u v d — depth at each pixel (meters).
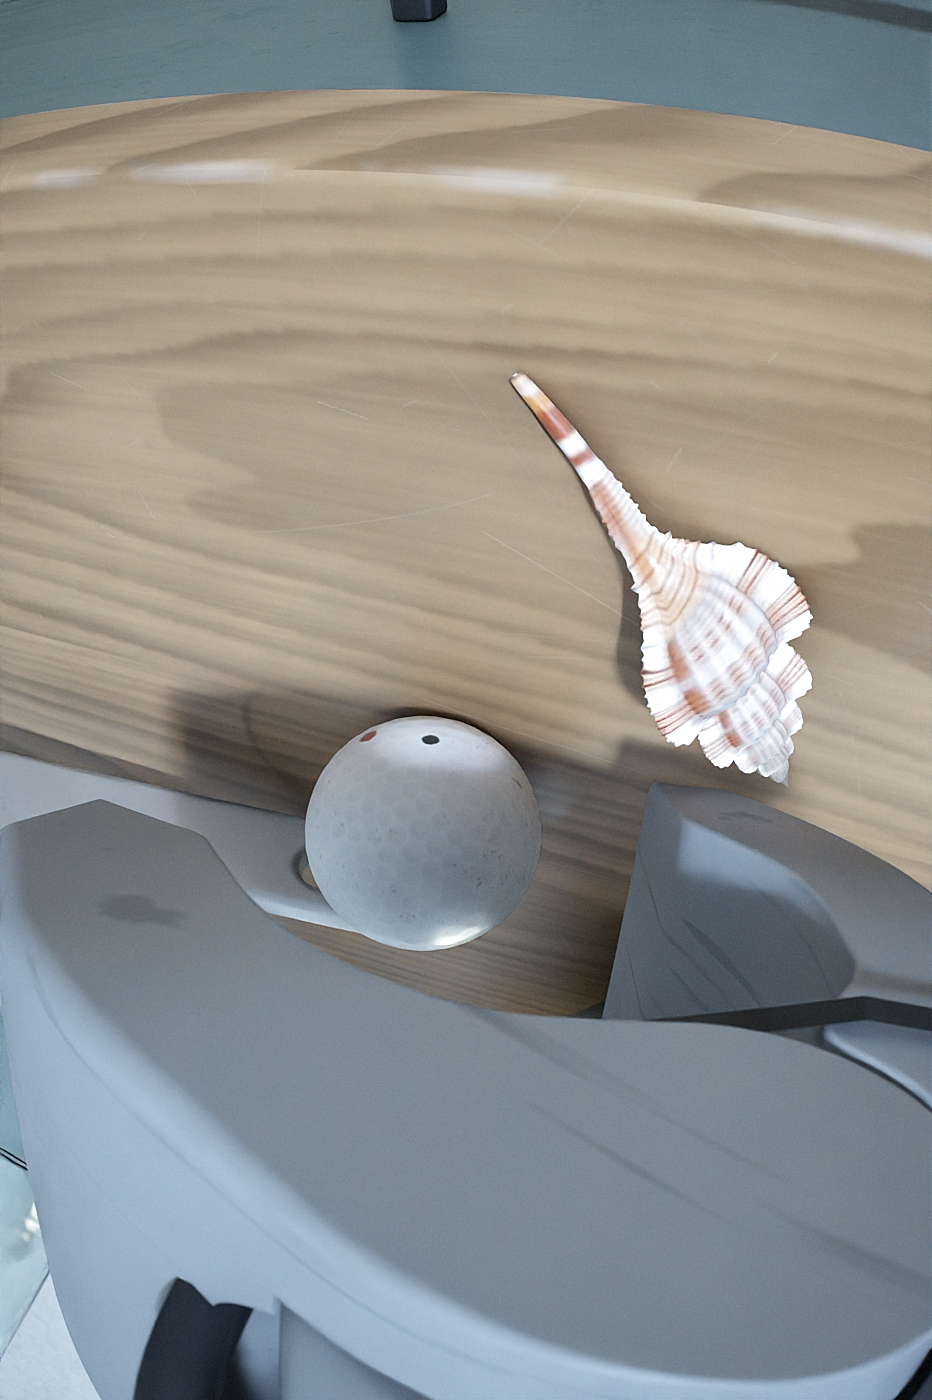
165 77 0.221
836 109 0.179
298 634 0.223
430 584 0.197
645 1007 0.164
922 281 0.120
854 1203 0.080
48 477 0.213
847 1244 0.075
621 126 0.138
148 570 0.225
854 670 0.175
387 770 0.203
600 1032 0.098
